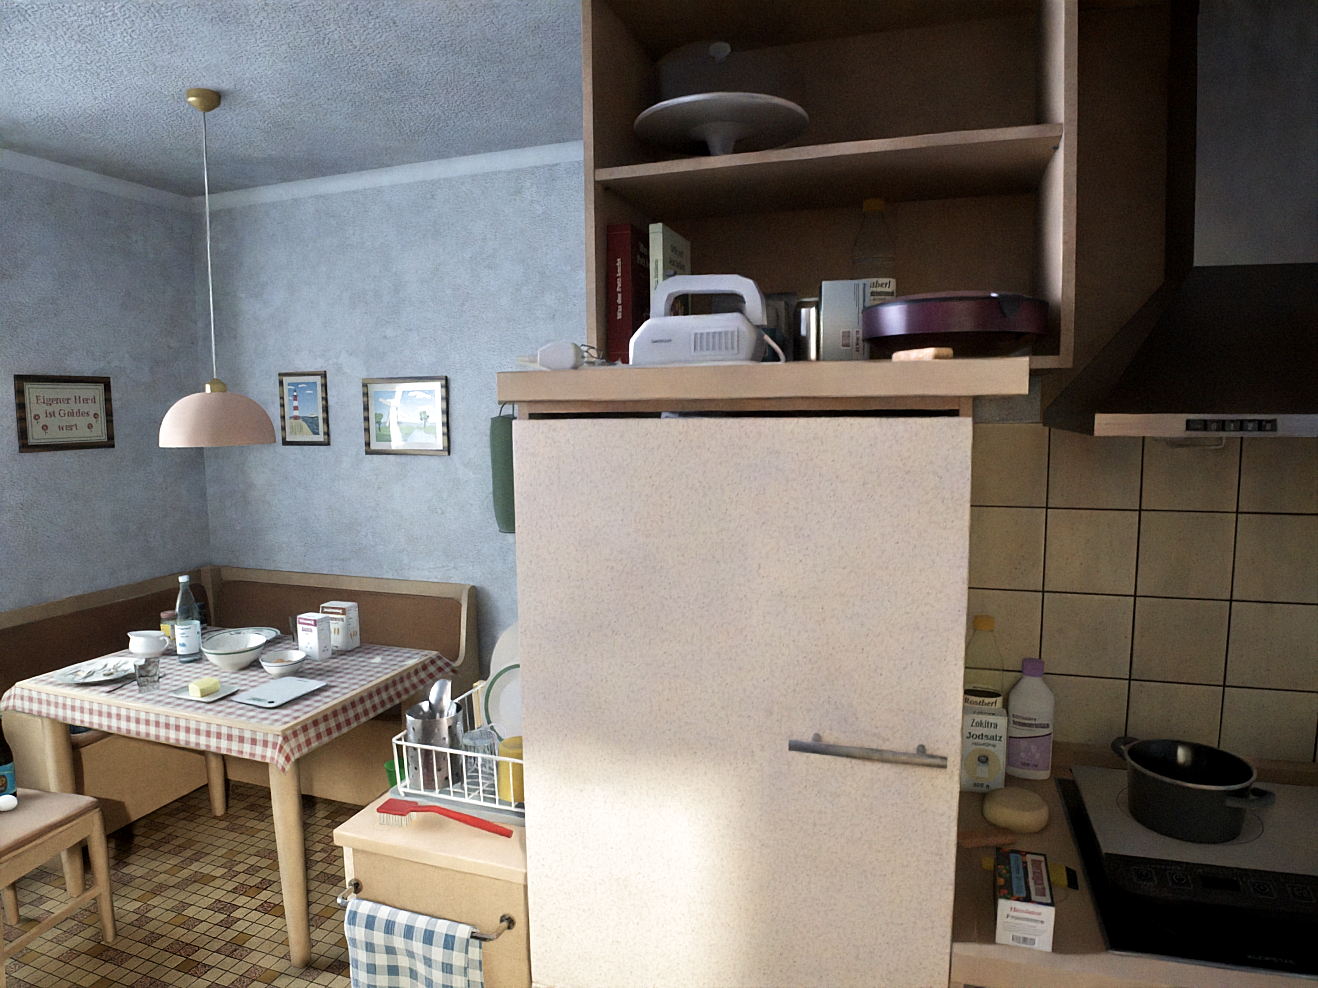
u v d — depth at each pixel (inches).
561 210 123.06
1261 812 46.02
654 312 48.72
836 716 40.32
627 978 45.79
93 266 128.95
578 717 45.03
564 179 122.39
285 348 142.59
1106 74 54.29
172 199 141.99
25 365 119.09
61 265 123.80
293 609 142.97
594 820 45.39
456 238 129.34
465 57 89.30
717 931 43.64
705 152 61.11
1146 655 57.29
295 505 145.37
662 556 42.44
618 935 45.68
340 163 126.93
